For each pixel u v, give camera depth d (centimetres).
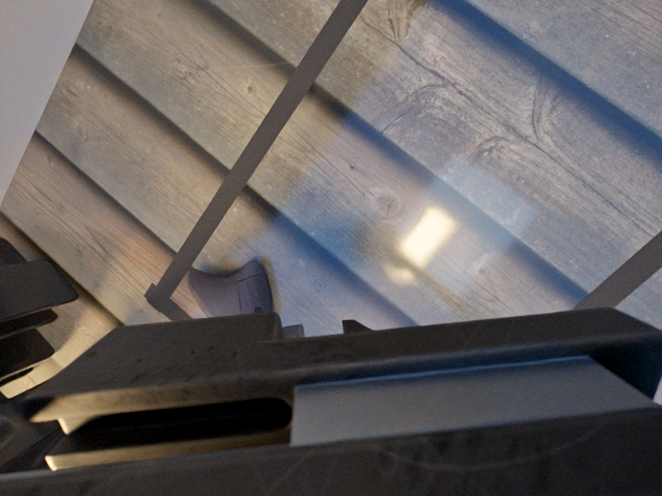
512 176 27.5
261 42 30.6
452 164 28.4
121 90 34.6
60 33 33.4
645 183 25.5
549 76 25.9
